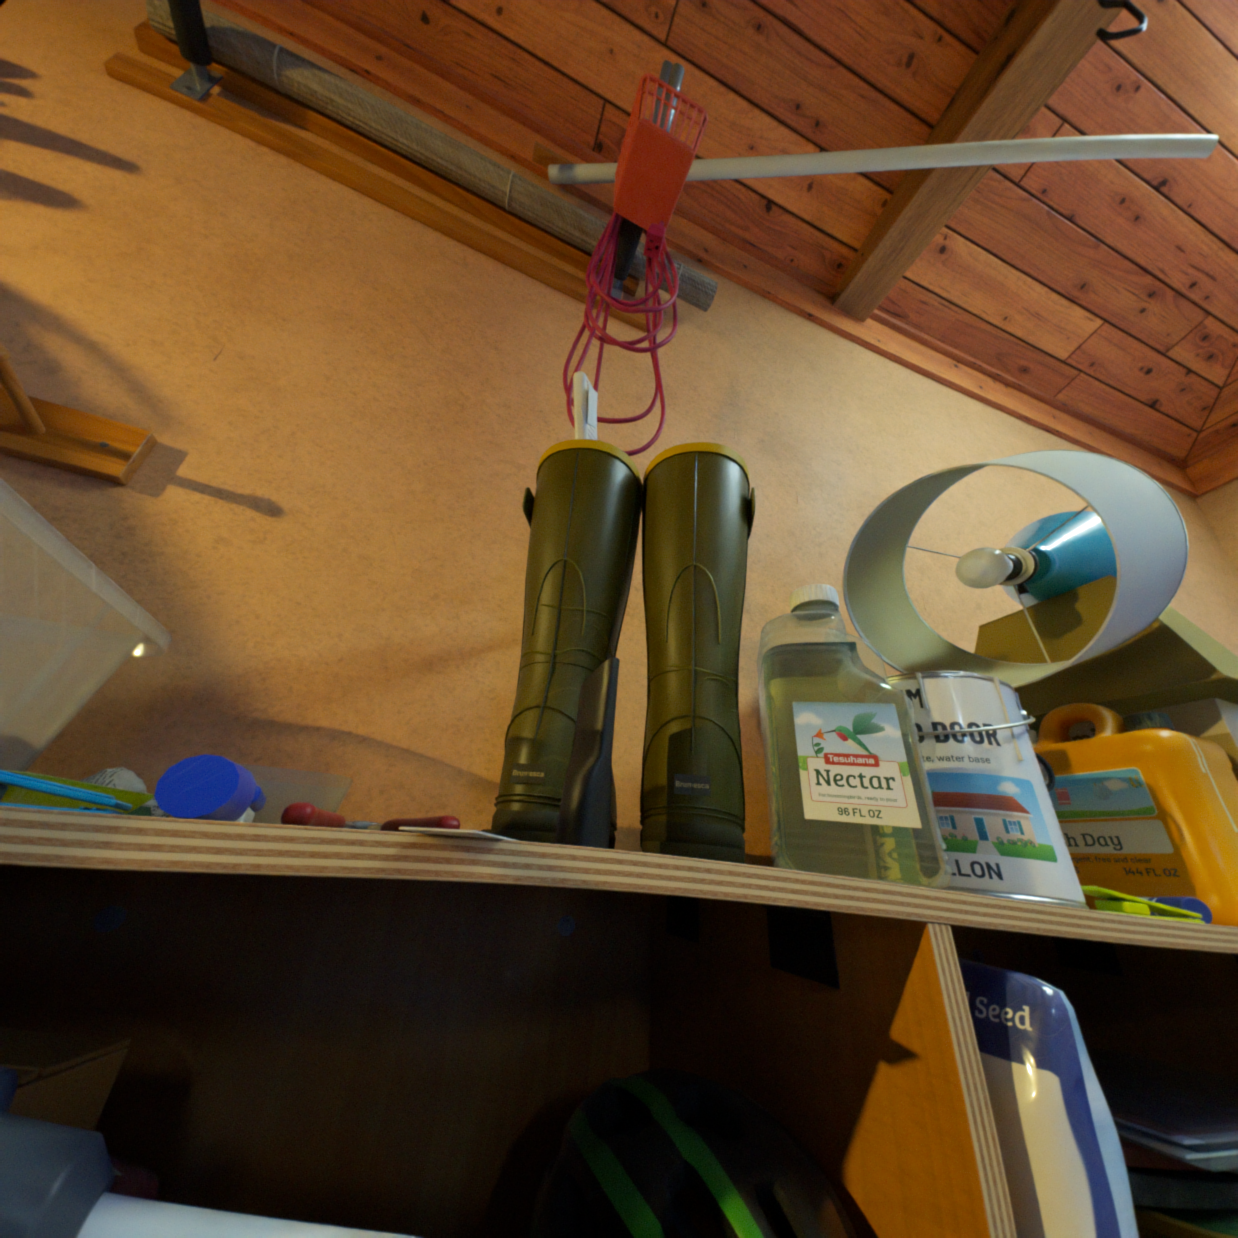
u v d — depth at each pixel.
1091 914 0.369
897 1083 0.316
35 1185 0.167
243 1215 0.196
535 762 0.411
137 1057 0.454
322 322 0.850
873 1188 0.317
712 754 0.413
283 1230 0.196
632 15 1.185
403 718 0.642
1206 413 1.950
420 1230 0.475
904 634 0.844
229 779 0.238
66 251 0.736
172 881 0.505
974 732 0.460
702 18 1.190
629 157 0.868
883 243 1.423
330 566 0.688
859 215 1.459
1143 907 0.447
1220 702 0.673
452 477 0.821
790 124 1.320
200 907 0.504
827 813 0.369
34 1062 0.263
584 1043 0.573
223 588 0.631
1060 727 0.748
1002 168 1.399
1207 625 1.638
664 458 0.572
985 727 0.454
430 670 0.679
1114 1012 0.749
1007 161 1.042
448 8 1.175
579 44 1.216
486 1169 0.506
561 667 0.466
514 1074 0.540
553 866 0.247
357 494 0.746
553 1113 0.540
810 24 1.201
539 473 0.595
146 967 0.477
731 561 0.513
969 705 0.472
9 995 0.442
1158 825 0.593
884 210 1.446
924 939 0.317
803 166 1.115
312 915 0.531
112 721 0.543
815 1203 0.300
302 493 0.716
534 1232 0.347
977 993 0.340
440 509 0.788
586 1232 0.411
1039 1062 0.300
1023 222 1.488
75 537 0.599
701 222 1.437
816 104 1.296
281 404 0.761
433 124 1.187
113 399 0.677
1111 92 1.295
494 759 0.662
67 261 0.730
